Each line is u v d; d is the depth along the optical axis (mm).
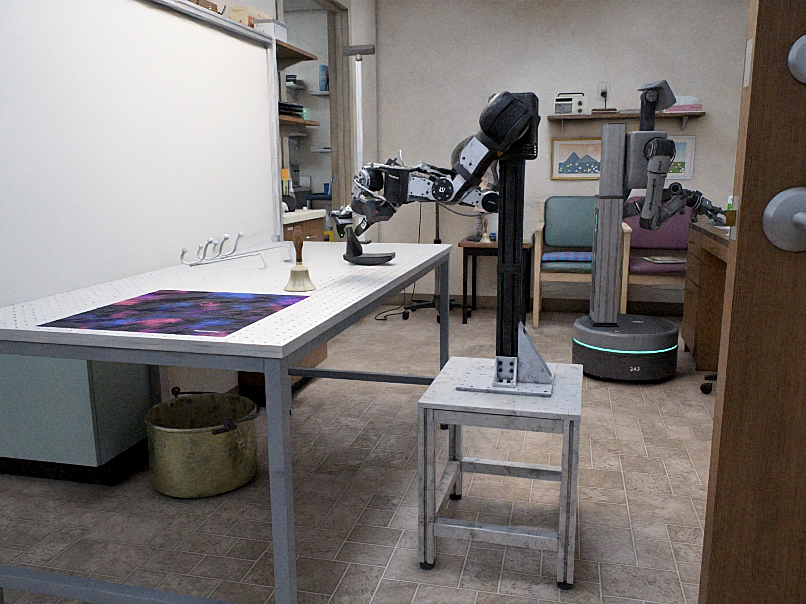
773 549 988
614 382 3444
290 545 1283
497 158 1742
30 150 1592
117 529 2069
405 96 5093
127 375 2395
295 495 2276
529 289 5075
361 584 1787
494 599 1721
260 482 2372
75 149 1732
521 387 1837
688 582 1786
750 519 986
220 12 2842
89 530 2064
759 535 988
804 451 953
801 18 854
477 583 1788
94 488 2336
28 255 1599
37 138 1611
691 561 1881
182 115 2185
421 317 4970
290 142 6167
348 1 4382
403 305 5403
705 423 2888
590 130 4841
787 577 992
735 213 926
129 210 1949
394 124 5152
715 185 4723
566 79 4814
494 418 1719
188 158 2229
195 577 1823
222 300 1592
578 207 4869
